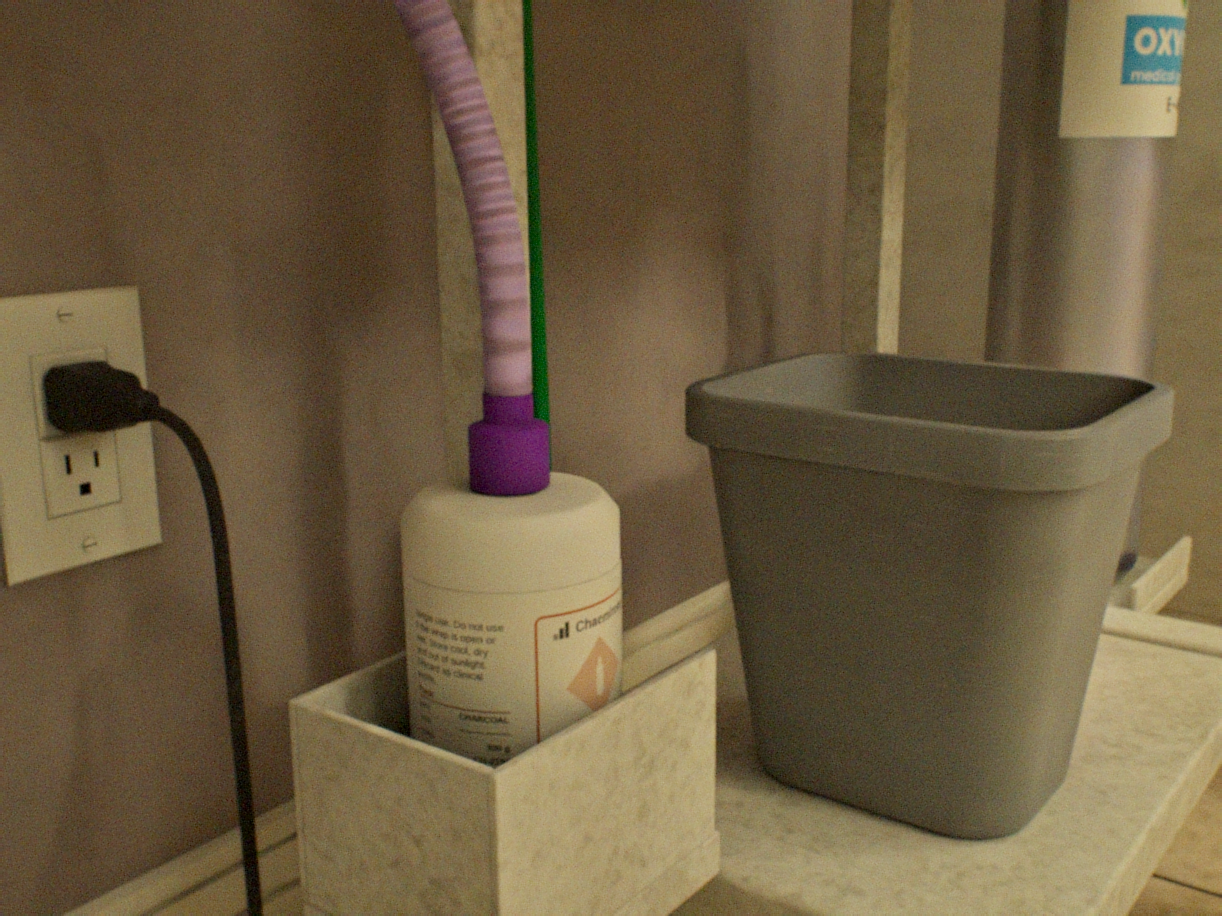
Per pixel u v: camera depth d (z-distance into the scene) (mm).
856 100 851
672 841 502
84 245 533
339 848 466
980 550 519
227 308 593
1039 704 547
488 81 538
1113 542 577
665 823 496
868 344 879
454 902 433
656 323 870
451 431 582
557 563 444
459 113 440
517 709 451
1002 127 857
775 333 1001
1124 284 831
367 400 669
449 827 427
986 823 564
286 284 618
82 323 531
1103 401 615
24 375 514
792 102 976
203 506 596
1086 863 552
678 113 859
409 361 690
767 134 953
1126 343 842
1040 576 519
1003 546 514
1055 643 540
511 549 438
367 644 692
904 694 561
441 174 557
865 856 558
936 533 528
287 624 646
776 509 572
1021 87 833
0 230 504
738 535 590
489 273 448
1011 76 842
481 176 442
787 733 607
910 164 1093
